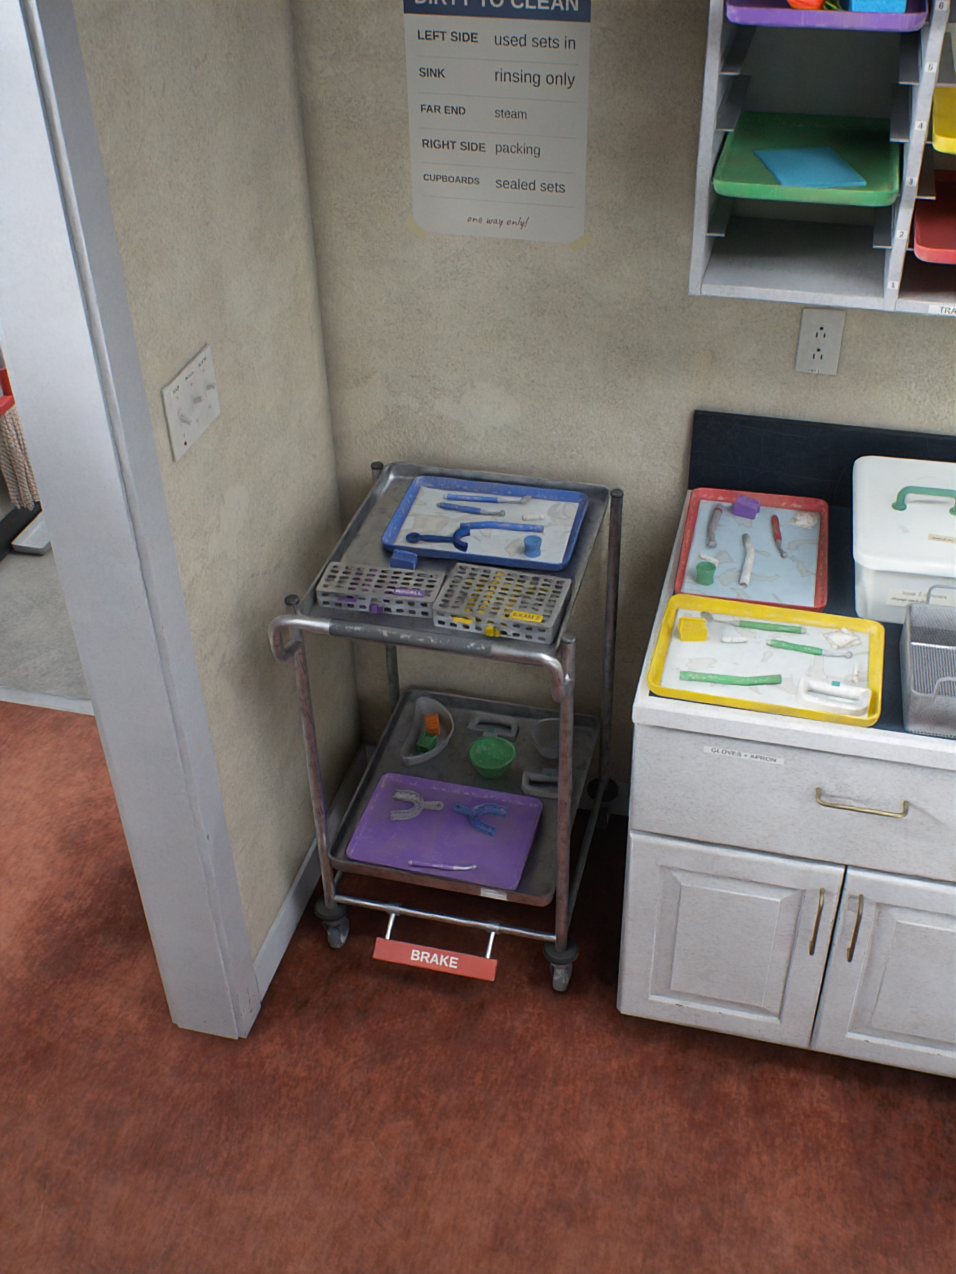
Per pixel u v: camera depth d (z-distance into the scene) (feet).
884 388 7.426
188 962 7.903
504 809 8.601
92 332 5.476
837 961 7.229
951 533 6.827
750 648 6.746
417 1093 7.946
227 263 6.650
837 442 7.616
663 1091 7.938
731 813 6.780
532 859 8.264
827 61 6.493
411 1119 7.807
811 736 6.302
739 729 6.382
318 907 8.548
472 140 7.162
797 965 7.324
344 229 7.646
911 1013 7.333
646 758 6.699
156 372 6.075
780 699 6.422
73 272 5.302
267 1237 7.240
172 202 6.007
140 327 5.874
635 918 7.416
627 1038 8.241
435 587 7.232
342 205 7.563
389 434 8.388
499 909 9.088
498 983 8.588
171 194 5.988
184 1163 7.598
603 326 7.613
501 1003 8.462
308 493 8.211
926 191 5.900
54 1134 7.755
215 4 6.157
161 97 5.783
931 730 6.190
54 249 5.261
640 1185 7.459
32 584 12.288
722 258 6.560
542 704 9.403
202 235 6.342
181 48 5.899
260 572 7.620
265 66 6.777
